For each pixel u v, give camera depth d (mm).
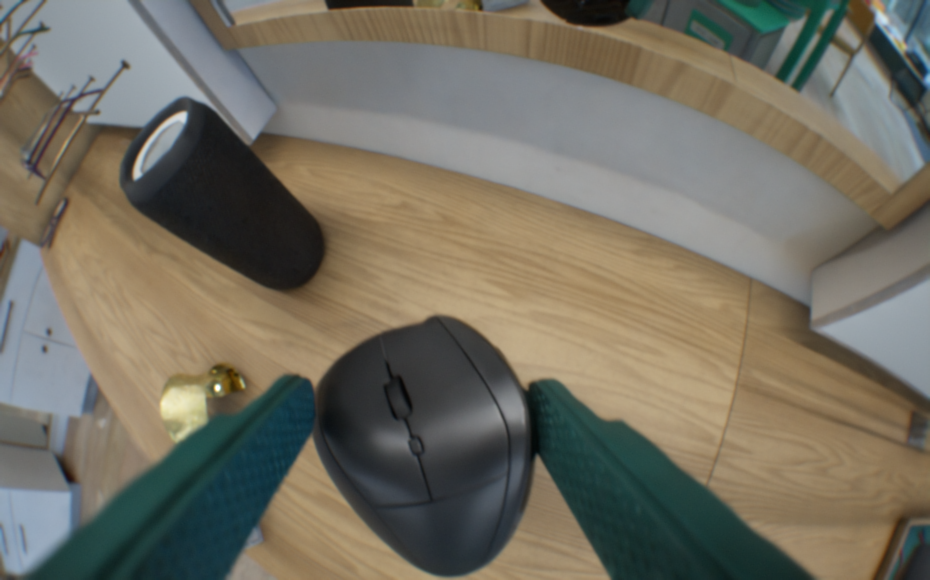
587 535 64
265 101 296
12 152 318
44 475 773
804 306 213
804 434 175
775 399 195
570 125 201
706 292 238
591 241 269
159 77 222
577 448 78
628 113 170
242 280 308
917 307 67
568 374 238
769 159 135
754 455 185
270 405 88
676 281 246
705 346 225
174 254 340
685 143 165
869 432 144
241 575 811
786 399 192
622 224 270
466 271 276
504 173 283
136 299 330
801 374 194
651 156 190
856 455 143
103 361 311
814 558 118
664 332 235
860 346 136
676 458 201
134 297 332
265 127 368
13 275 623
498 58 175
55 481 822
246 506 61
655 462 60
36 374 761
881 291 93
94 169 494
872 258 105
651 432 212
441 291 274
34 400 737
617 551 51
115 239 381
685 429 207
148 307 322
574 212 280
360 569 206
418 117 258
